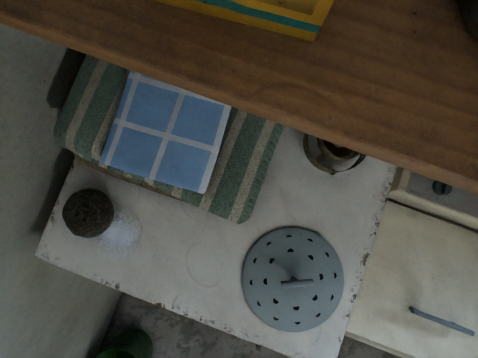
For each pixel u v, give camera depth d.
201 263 0.587
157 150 0.445
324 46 0.159
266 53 0.159
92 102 0.467
